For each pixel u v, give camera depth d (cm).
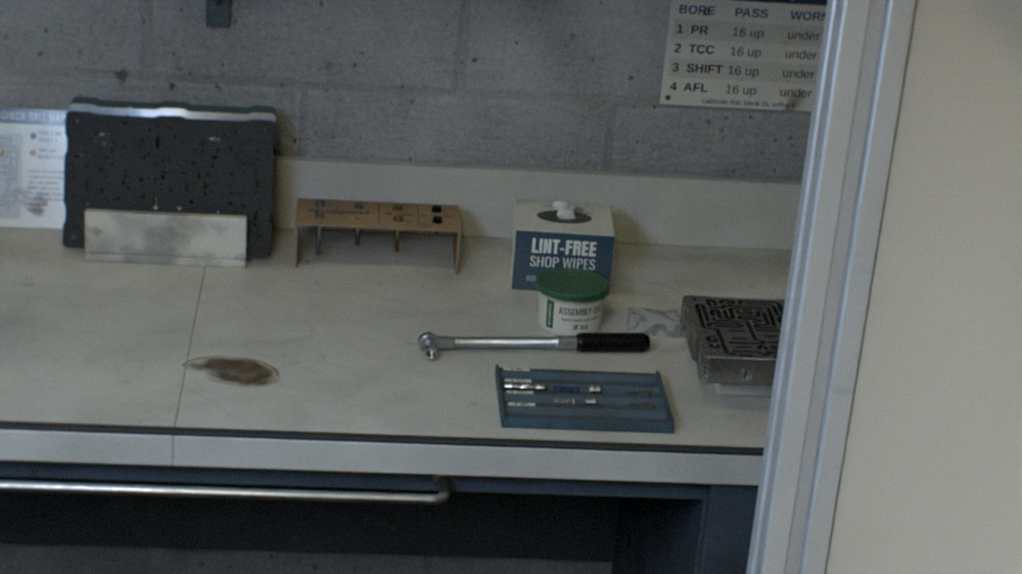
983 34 102.0
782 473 125.5
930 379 108.4
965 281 103.1
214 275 264.8
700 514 236.4
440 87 277.3
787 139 283.8
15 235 272.1
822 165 117.4
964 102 104.6
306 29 272.8
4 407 226.6
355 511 297.3
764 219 285.9
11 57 271.6
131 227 264.3
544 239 265.0
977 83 102.6
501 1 272.9
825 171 117.5
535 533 300.9
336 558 306.0
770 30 276.9
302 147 279.8
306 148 279.9
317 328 252.1
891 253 116.9
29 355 239.1
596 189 282.4
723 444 231.5
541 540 301.4
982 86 101.8
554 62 276.9
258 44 273.2
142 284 260.4
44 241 270.9
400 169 279.3
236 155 266.1
